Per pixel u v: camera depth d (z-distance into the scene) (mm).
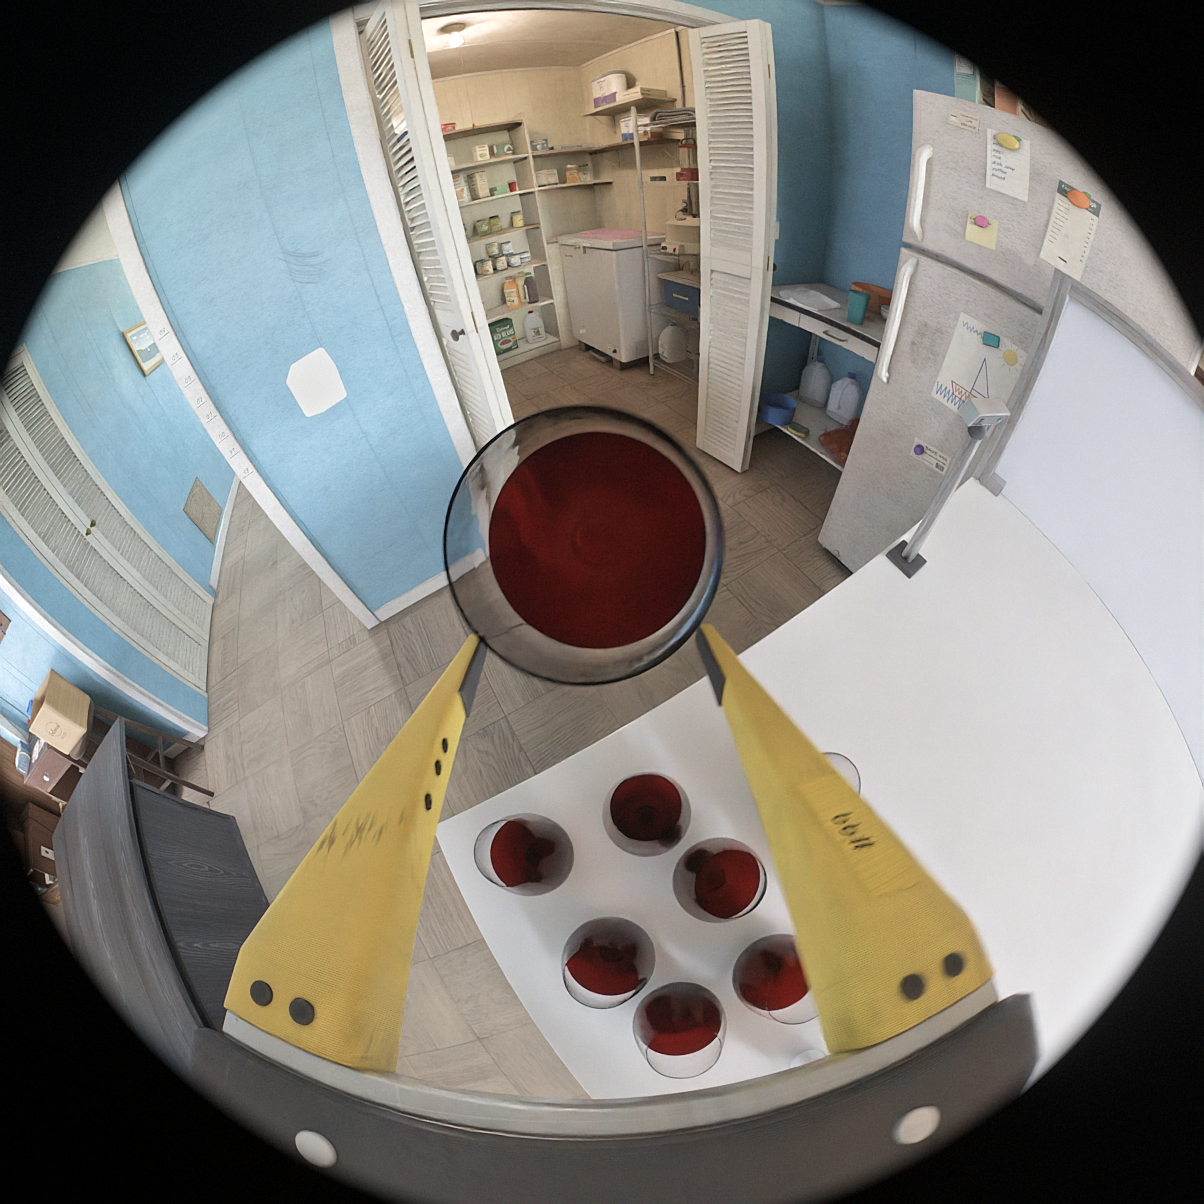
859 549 1314
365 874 51
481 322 860
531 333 2818
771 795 70
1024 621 511
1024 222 291
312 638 1594
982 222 371
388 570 1475
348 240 652
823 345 1730
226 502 2331
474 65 979
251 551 2029
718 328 1455
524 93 1377
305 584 1792
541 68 1218
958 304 574
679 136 1403
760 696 93
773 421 1719
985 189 310
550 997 324
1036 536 613
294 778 1225
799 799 65
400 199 653
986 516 656
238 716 1384
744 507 1780
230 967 509
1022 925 249
